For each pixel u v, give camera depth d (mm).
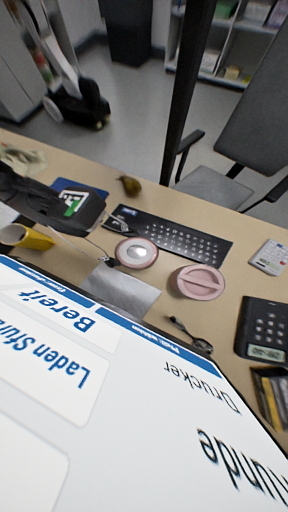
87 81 1147
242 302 361
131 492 54
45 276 245
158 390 110
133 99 1586
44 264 391
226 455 85
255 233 414
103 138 1449
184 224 420
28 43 1375
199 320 357
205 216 427
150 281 380
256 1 1140
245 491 71
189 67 222
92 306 211
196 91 1618
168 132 332
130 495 53
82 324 151
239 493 69
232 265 391
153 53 1719
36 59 1300
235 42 1426
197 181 780
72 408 72
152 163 1374
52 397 72
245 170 1356
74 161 475
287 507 73
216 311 362
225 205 739
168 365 150
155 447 72
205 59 1485
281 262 373
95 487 51
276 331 322
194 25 186
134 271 386
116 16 1369
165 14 1438
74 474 52
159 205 435
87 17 1610
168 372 138
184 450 77
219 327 353
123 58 1662
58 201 122
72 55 1478
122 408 83
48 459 52
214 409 118
